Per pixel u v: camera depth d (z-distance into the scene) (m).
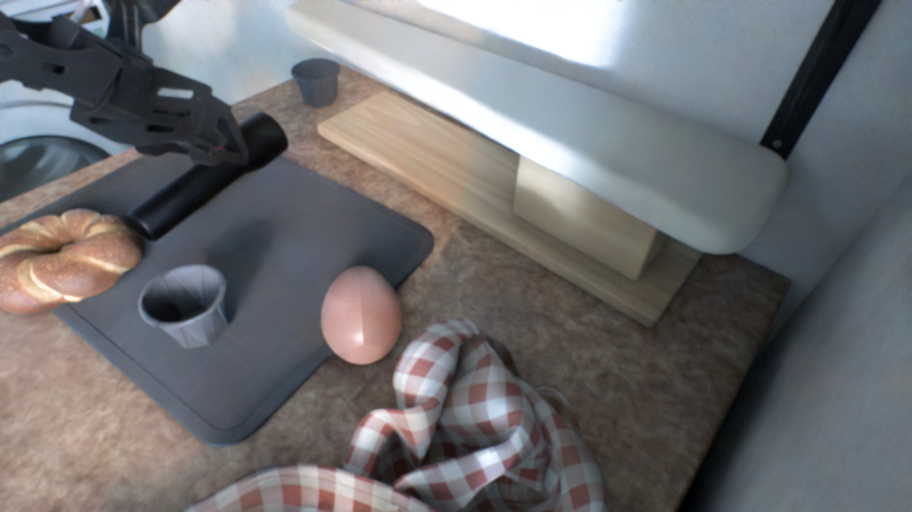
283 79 0.862
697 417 0.362
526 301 0.432
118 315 0.408
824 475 0.184
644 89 0.455
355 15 0.541
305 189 0.523
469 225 0.496
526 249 0.462
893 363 0.185
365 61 0.496
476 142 0.570
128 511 0.311
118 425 0.348
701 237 0.332
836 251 0.421
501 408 0.296
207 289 0.403
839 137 0.377
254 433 0.346
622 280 0.432
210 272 0.390
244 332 0.399
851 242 0.407
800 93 0.352
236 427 0.345
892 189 0.373
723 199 0.340
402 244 0.471
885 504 0.135
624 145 0.381
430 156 0.550
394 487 0.278
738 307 0.432
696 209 0.332
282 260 0.453
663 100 0.449
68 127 1.120
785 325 0.479
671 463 0.339
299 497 0.271
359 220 0.492
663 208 0.341
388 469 0.328
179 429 0.347
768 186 0.351
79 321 0.403
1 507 0.311
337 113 0.633
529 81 0.447
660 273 0.439
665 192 0.343
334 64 0.637
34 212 0.490
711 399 0.372
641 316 0.412
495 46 0.537
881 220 0.349
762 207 0.336
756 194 0.344
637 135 0.391
